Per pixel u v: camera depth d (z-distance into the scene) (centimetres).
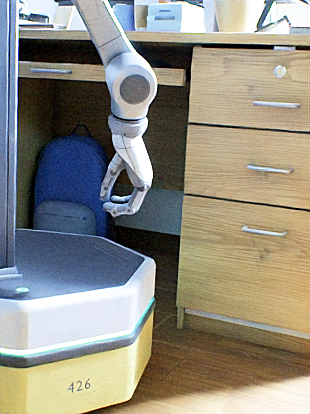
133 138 109.4
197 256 163.0
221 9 167.0
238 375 144.9
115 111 106.4
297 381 143.5
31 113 232.8
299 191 149.3
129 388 123.3
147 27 162.5
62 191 221.7
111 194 221.8
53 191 223.2
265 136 150.9
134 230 248.0
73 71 170.3
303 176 148.4
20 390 110.3
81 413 124.9
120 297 117.9
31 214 241.0
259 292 157.3
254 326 161.8
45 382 112.3
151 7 161.0
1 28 111.8
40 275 124.0
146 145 231.4
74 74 170.3
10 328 108.5
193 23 161.3
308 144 146.8
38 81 234.1
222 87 153.6
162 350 156.3
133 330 122.9
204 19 165.5
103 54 107.7
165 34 155.7
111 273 127.7
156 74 160.1
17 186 230.9
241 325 164.4
